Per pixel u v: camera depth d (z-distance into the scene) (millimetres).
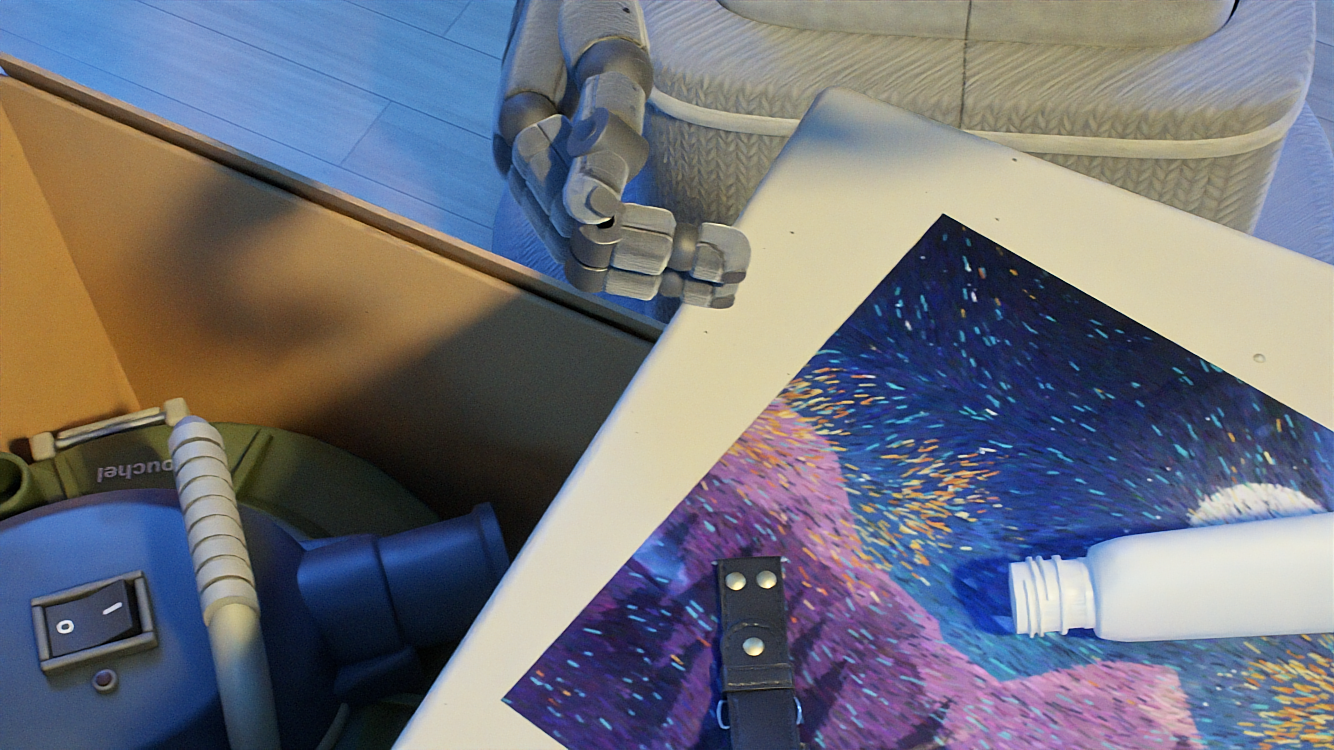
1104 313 691
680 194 1062
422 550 972
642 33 620
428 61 1603
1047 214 716
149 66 1609
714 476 659
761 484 657
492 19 1626
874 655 622
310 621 951
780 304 697
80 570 949
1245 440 661
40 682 917
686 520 651
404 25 1625
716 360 685
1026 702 612
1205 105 961
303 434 1097
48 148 1043
